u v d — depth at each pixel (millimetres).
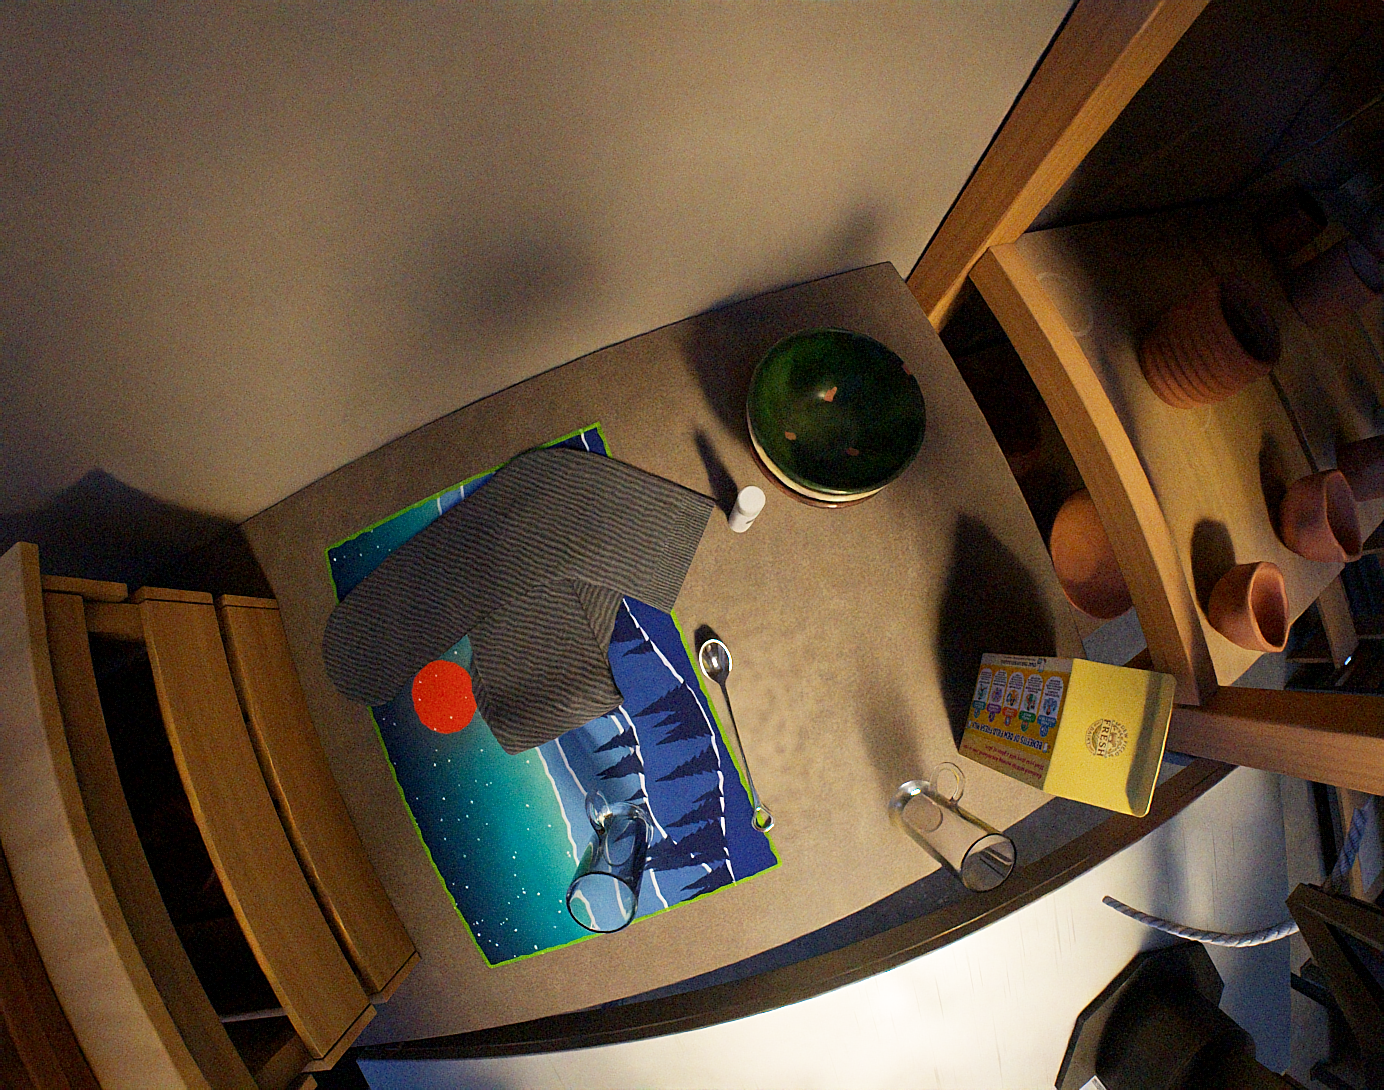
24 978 104
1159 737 201
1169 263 401
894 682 347
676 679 346
